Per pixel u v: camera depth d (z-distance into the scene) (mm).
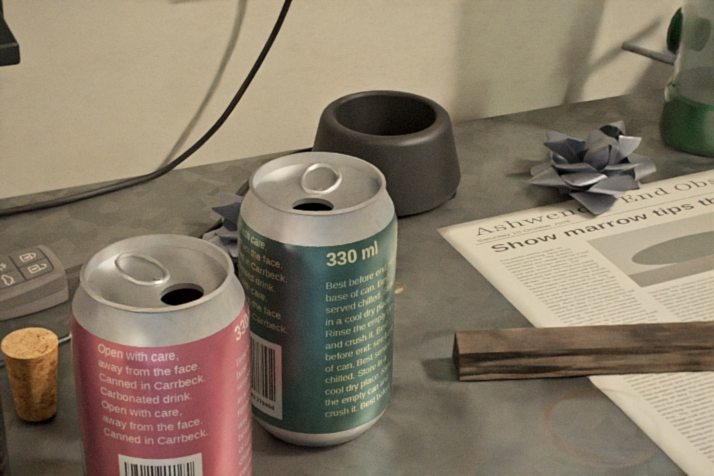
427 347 707
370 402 629
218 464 553
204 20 847
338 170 616
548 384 682
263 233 589
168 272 548
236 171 865
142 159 872
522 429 651
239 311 539
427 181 812
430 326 723
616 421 658
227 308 533
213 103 873
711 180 863
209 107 874
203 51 855
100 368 528
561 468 628
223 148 890
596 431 651
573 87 971
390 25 896
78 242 790
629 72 983
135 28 832
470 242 795
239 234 605
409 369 691
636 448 641
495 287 756
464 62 929
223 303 532
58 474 619
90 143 854
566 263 777
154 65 847
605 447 641
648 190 851
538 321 728
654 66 989
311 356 606
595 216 823
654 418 659
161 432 535
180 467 544
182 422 535
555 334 687
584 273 769
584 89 975
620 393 676
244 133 891
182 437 538
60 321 722
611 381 684
